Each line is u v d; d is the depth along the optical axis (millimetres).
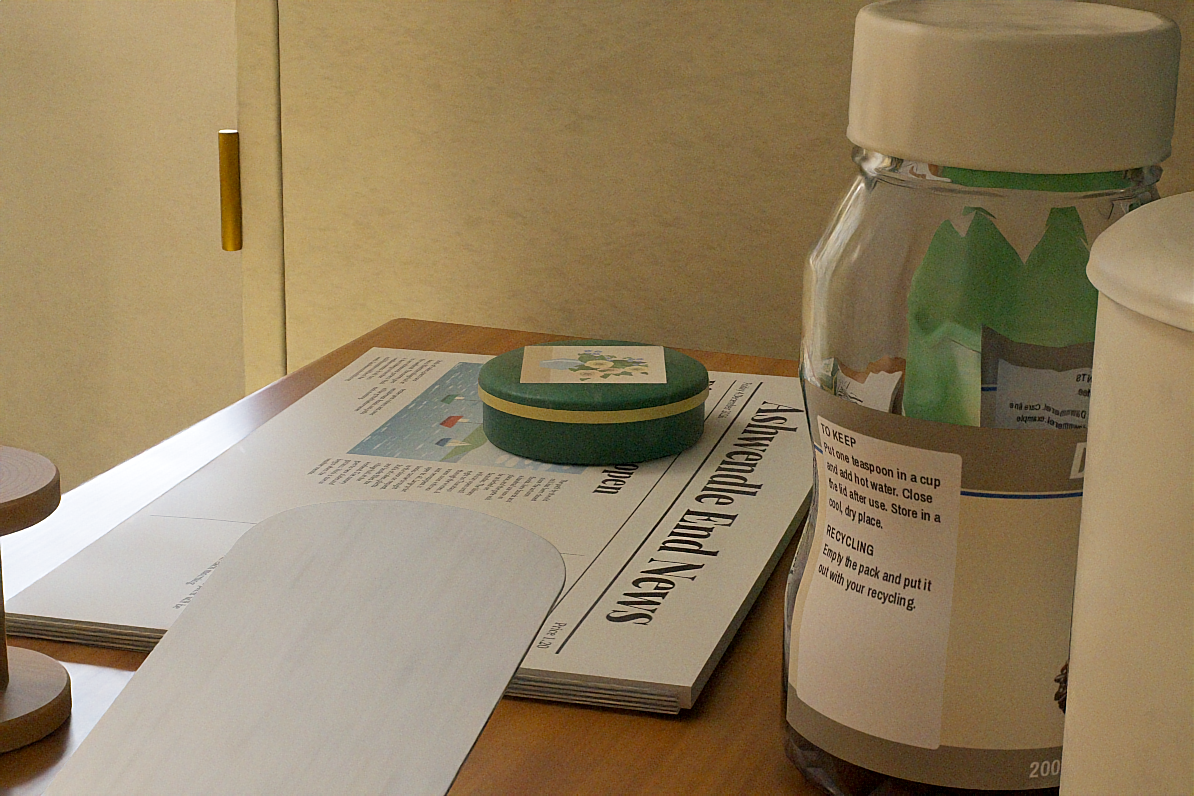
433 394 760
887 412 447
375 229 924
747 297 875
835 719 472
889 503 456
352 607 438
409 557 449
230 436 732
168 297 2777
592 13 867
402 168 912
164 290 2776
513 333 864
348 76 910
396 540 455
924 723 459
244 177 942
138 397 2830
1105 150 434
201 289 2757
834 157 849
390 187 916
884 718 463
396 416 736
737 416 735
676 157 870
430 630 429
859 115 454
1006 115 430
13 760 500
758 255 869
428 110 902
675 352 727
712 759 506
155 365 2809
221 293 2749
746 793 490
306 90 918
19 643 564
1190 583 351
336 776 398
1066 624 455
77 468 2890
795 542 643
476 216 906
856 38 455
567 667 534
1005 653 453
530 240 901
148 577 592
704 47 855
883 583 460
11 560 620
